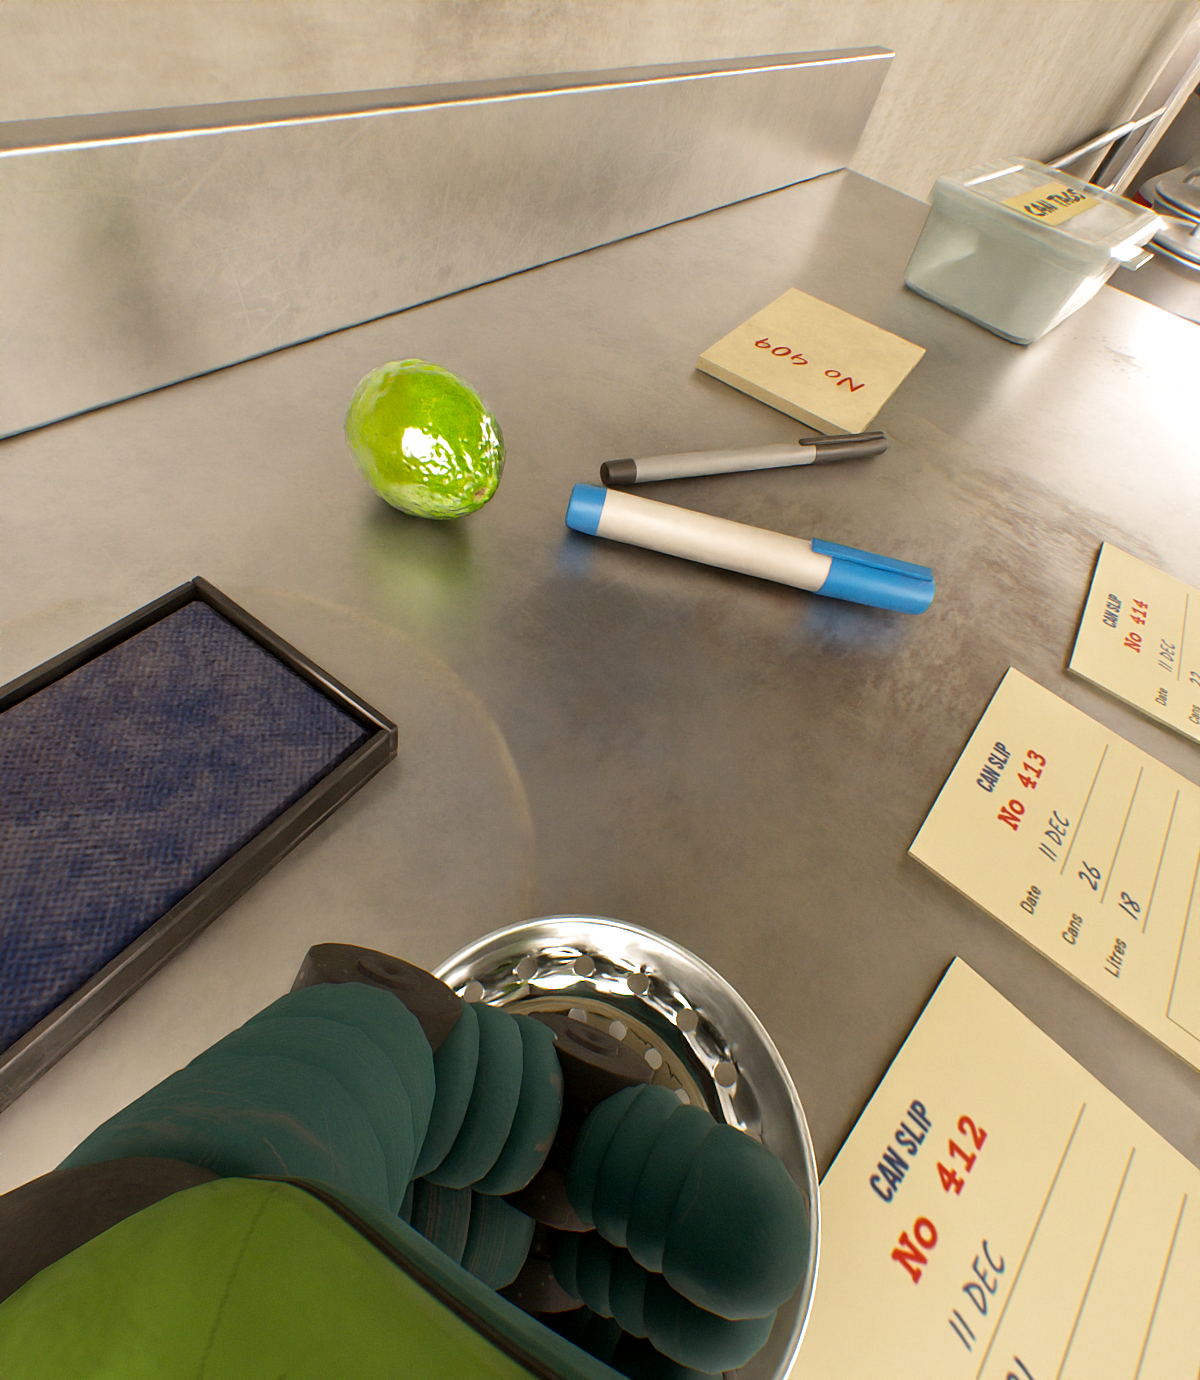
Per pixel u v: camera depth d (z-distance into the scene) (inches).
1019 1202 6.04
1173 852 8.70
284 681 7.33
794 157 21.47
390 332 12.74
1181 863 8.61
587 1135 2.32
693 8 15.44
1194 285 36.58
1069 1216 6.04
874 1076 6.49
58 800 6.17
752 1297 2.04
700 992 5.69
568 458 11.42
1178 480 14.97
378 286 12.45
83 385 9.65
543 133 13.30
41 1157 5.09
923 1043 6.71
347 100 10.44
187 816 6.30
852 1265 5.55
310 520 9.49
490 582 9.41
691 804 7.90
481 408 8.90
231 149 9.34
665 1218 2.15
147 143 8.58
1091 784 9.13
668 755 8.24
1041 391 16.44
